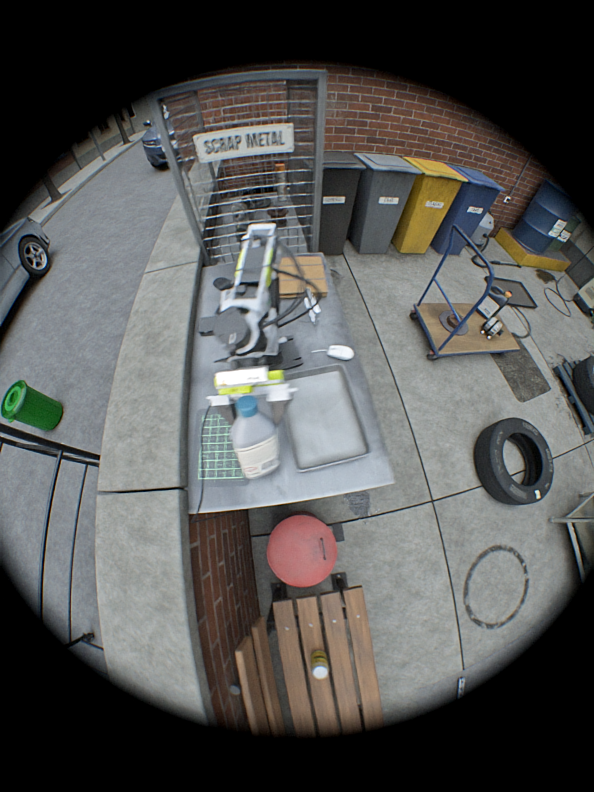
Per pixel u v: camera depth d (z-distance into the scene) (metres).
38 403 1.369
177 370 0.690
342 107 1.379
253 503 0.589
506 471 1.216
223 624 0.636
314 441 0.652
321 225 1.990
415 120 1.450
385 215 1.929
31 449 0.866
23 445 0.782
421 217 1.951
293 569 0.861
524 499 1.137
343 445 0.646
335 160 1.498
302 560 0.872
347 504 1.354
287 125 0.591
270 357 0.698
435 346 1.632
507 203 2.172
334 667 0.679
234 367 0.403
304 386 0.723
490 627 0.978
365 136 1.621
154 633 0.399
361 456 0.597
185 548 0.513
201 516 0.699
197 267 0.915
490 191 1.620
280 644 0.725
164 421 0.621
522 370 1.734
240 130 0.585
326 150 1.738
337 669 0.675
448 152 1.706
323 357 0.771
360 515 1.325
